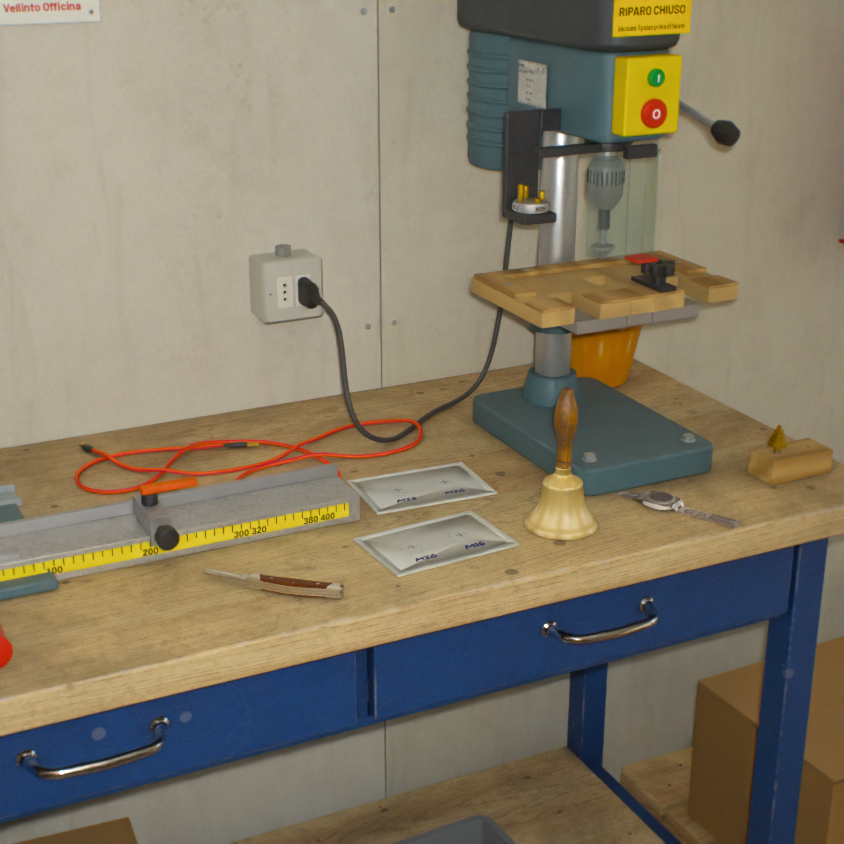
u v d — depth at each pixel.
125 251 1.788
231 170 1.814
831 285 2.321
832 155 2.233
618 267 1.769
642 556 1.520
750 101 2.131
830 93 2.192
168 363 1.862
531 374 1.844
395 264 1.960
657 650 2.418
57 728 1.344
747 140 2.152
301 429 1.854
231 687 1.414
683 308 1.675
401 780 2.265
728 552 1.573
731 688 2.207
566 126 1.640
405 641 1.489
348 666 1.468
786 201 2.223
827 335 2.353
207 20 1.739
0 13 1.630
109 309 1.803
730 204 2.178
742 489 1.672
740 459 1.758
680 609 1.647
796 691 1.783
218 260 1.846
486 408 1.835
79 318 1.790
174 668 1.313
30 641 1.341
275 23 1.777
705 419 1.887
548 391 1.829
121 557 1.479
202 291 1.850
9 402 1.786
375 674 1.487
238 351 1.900
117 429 1.861
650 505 1.618
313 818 2.212
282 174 1.846
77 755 1.362
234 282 1.865
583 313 1.646
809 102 2.180
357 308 1.956
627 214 2.101
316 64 1.817
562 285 1.692
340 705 1.479
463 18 1.772
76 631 1.358
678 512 1.609
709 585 1.655
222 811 2.132
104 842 1.774
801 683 1.783
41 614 1.390
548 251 1.778
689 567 1.555
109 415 1.850
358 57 1.839
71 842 1.775
